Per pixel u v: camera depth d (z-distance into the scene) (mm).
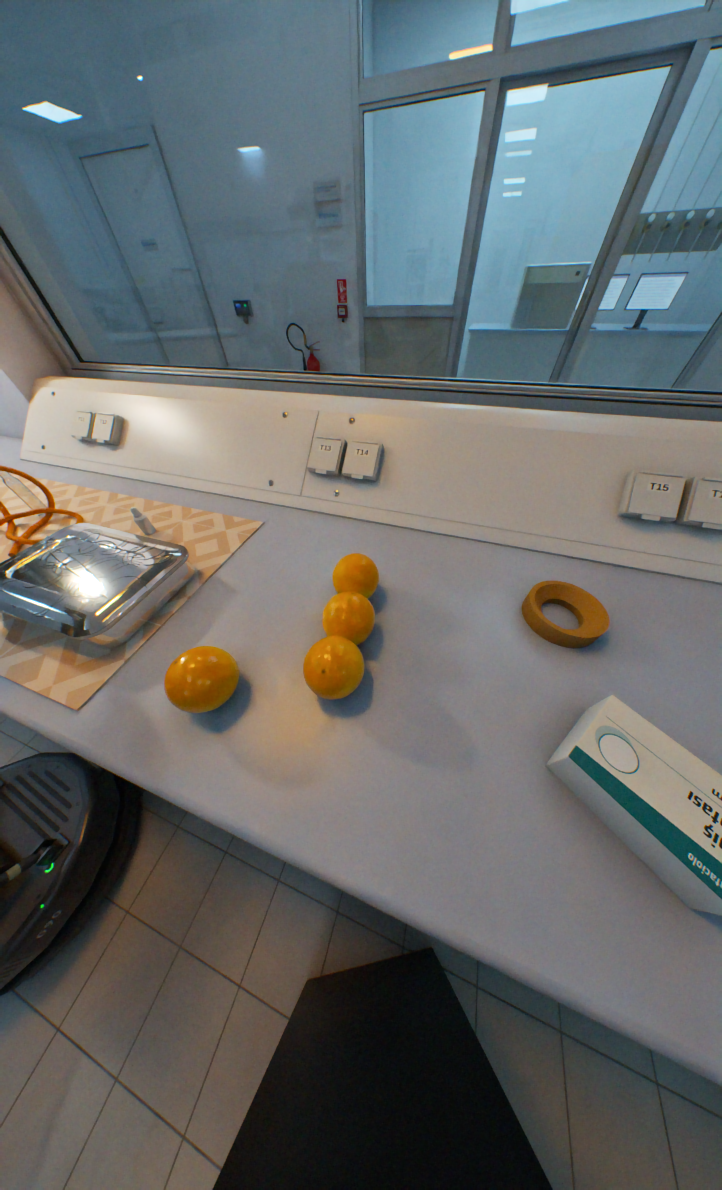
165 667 394
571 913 233
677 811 239
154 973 739
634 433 513
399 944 764
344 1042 476
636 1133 589
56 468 857
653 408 560
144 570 442
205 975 735
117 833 852
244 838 273
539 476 546
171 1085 634
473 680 372
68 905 706
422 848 262
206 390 751
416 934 775
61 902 687
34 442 888
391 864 255
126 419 800
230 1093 626
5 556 565
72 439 849
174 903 823
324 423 656
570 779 281
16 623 449
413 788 293
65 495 734
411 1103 347
